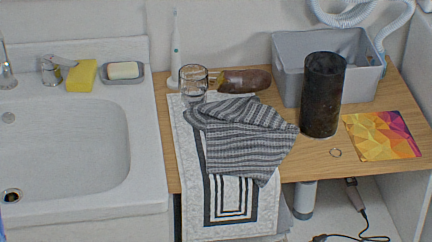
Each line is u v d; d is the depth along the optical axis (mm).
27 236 1683
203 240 1871
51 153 1996
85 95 1953
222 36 2078
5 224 1635
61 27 1978
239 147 1839
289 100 1969
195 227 1838
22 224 1643
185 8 2005
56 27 1975
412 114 1984
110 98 1947
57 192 1896
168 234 1749
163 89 2045
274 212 1849
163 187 1699
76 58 2019
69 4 1940
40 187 1909
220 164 1803
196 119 1940
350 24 1995
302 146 1877
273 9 2049
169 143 1875
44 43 1981
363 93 1993
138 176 1724
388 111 1989
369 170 1824
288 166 1820
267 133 1867
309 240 2142
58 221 1654
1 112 1939
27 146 1994
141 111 1906
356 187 2259
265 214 1848
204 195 1777
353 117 1966
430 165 1846
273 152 1837
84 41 1993
